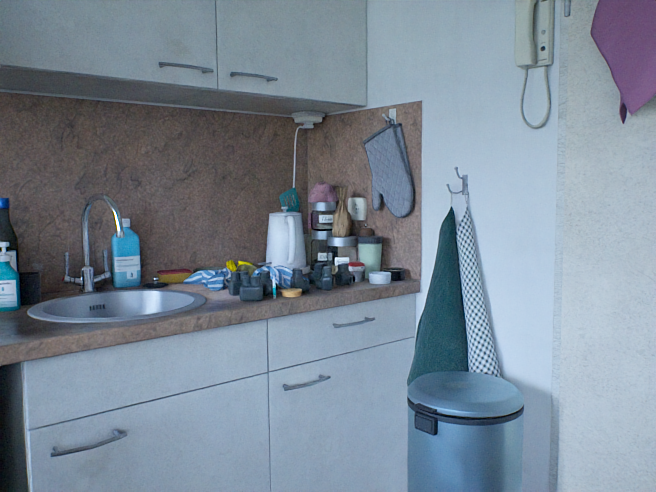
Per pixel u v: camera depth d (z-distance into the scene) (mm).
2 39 1369
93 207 1858
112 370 1346
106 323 1371
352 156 2184
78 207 1829
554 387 1625
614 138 1447
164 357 1426
